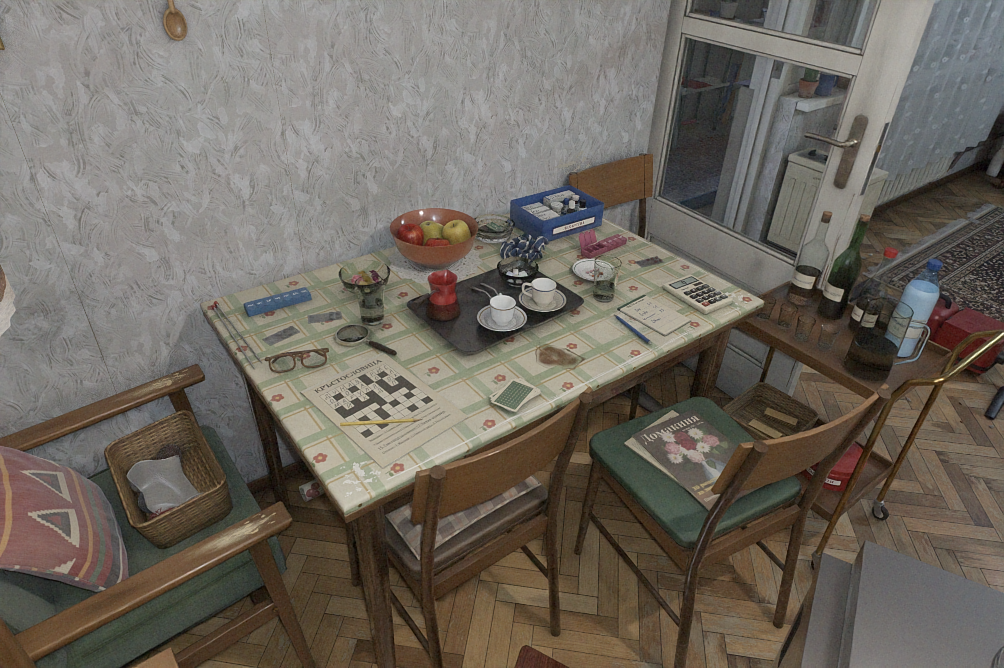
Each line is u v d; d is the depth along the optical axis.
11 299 0.698
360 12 1.614
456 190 2.046
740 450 1.217
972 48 3.447
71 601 1.380
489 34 1.857
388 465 1.232
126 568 1.394
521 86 2.008
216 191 1.609
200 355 1.789
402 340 1.557
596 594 1.872
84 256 1.500
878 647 0.909
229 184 1.620
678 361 1.731
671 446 1.694
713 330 1.662
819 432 1.257
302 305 1.667
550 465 2.272
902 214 4.079
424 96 1.826
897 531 2.086
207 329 1.765
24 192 1.374
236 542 1.308
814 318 1.931
